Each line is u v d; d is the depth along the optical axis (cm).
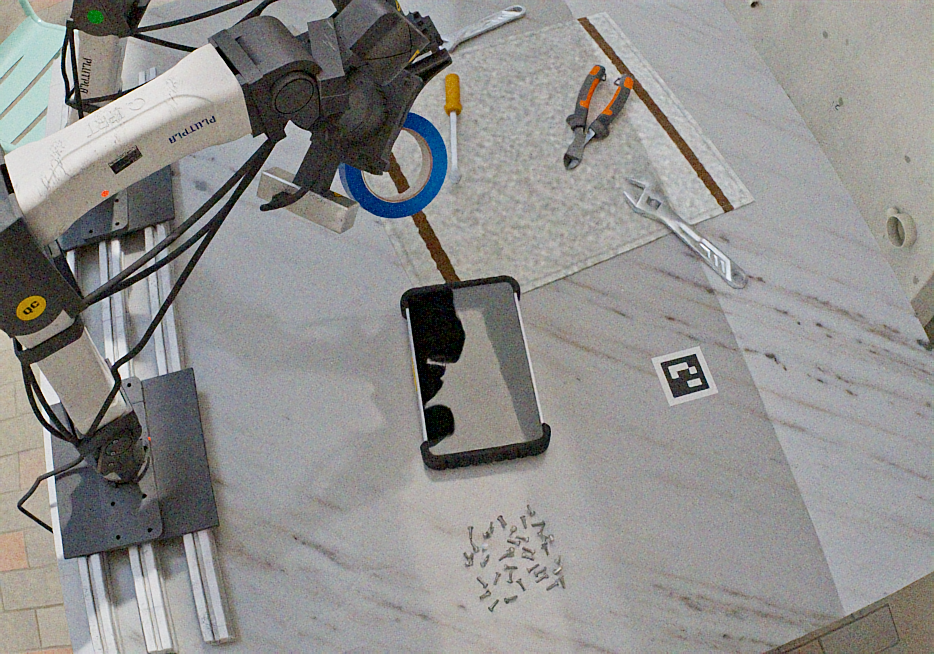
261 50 57.8
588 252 108.3
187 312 104.0
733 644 85.6
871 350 102.7
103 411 73.6
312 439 96.4
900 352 102.6
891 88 133.2
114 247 105.0
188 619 86.0
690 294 106.1
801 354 102.3
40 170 52.2
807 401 99.3
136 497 87.7
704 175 114.7
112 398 73.0
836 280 107.6
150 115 54.9
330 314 104.0
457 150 115.9
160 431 92.5
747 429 97.5
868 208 152.1
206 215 111.0
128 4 76.9
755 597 88.0
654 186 111.7
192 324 103.2
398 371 100.6
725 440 96.9
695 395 99.5
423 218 110.4
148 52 127.0
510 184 113.2
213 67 57.0
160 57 126.2
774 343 103.0
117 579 87.7
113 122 54.4
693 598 88.1
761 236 110.6
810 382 100.5
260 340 102.2
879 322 104.7
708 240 110.0
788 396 99.6
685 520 92.4
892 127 136.7
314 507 92.6
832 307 105.6
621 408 98.7
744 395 99.6
